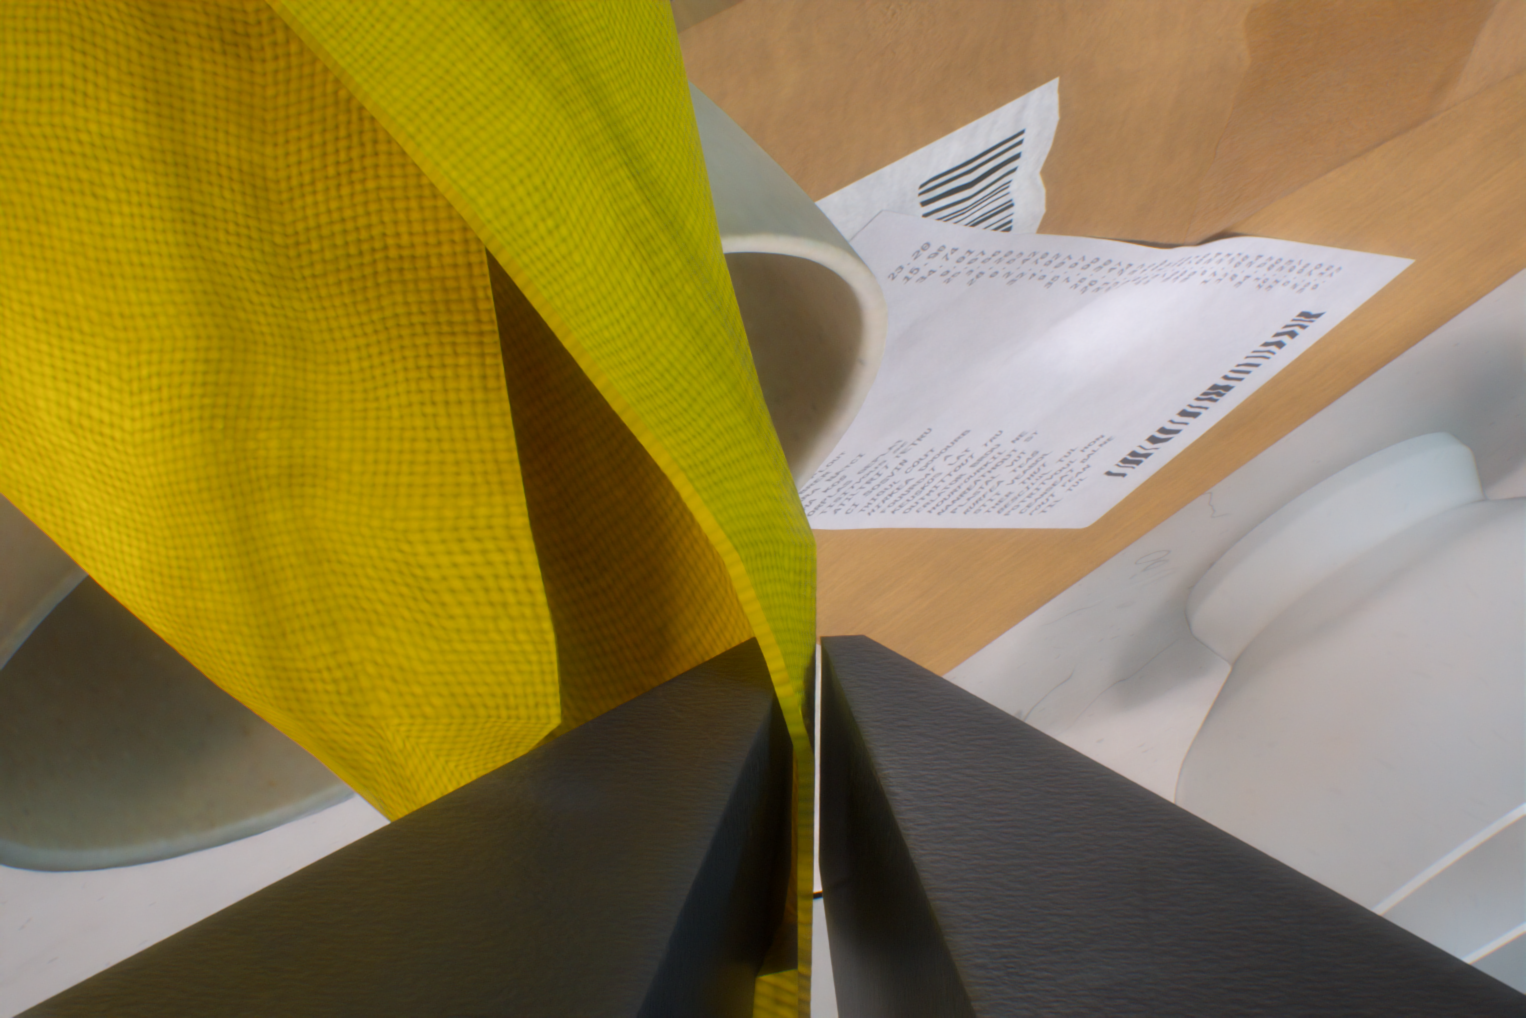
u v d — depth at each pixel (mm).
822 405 403
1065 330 628
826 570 670
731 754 128
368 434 144
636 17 151
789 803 146
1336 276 680
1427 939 863
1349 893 754
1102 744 887
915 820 121
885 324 386
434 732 143
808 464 409
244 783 415
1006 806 122
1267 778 769
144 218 147
